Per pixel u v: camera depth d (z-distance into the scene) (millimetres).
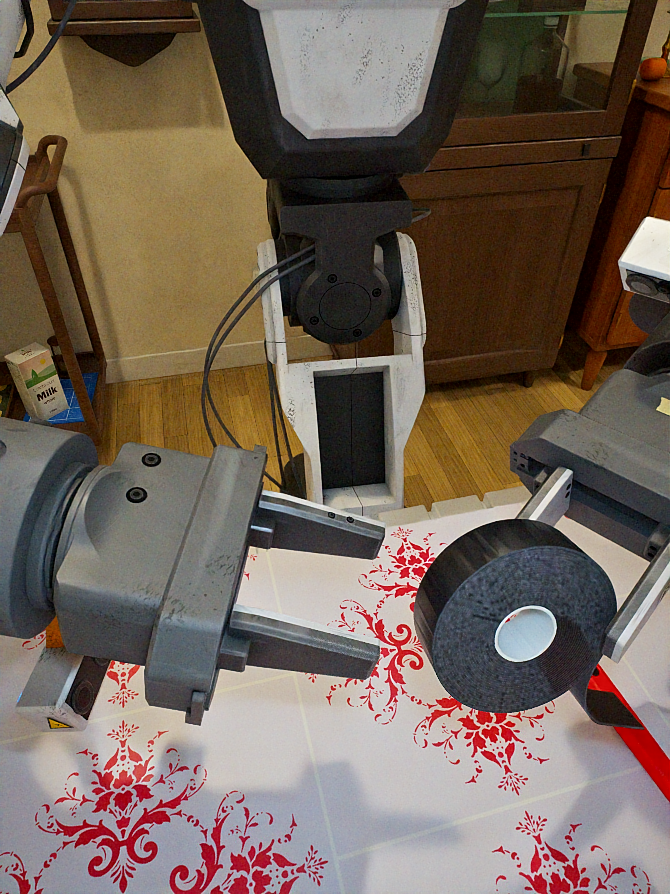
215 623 219
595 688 442
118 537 239
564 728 433
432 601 258
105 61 1512
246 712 440
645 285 271
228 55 494
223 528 249
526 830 385
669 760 403
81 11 1319
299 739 426
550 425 300
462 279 1683
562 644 267
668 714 441
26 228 1291
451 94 537
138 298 1919
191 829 384
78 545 232
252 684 456
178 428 1897
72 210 1710
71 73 1511
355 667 246
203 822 387
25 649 476
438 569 264
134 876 365
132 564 232
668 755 419
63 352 1490
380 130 524
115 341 1992
